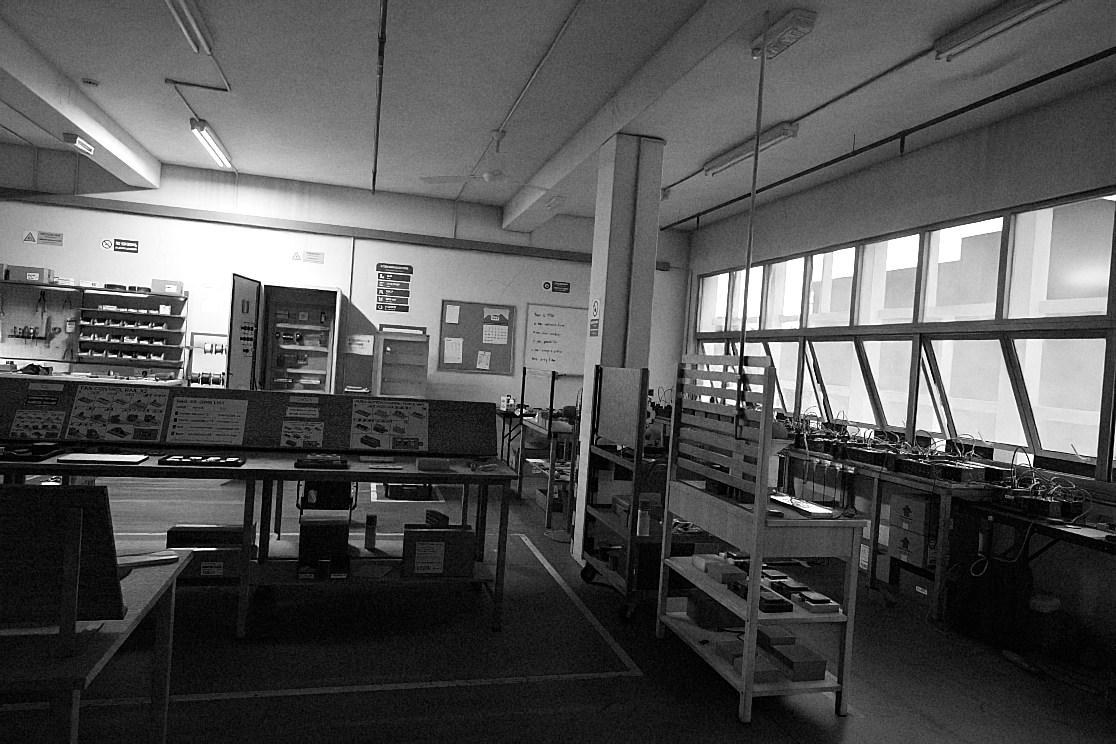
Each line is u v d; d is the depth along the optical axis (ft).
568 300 28.846
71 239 24.122
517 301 28.287
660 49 13.138
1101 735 9.555
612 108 15.633
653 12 11.855
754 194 9.795
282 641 10.723
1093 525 12.449
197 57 15.135
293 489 21.842
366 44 13.894
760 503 9.123
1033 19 10.638
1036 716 9.983
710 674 10.615
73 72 16.544
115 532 15.868
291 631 11.116
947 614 13.175
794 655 9.791
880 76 13.645
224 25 13.490
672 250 29.986
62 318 23.881
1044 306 19.474
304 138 20.577
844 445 16.876
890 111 15.440
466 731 8.530
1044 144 14.450
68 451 10.887
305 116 18.572
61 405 11.640
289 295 25.775
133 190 24.569
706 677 10.501
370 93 16.558
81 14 13.447
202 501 19.420
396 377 25.939
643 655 11.141
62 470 9.972
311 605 12.279
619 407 13.516
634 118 14.370
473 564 12.649
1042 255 19.625
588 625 12.250
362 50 14.188
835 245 20.910
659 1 11.485
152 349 24.696
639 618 12.764
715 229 28.064
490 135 19.082
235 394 12.488
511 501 22.336
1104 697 10.778
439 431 13.202
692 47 11.780
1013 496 13.315
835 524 9.376
